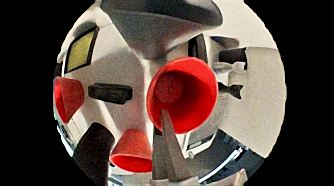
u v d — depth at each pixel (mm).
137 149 96
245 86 181
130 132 143
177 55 168
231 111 248
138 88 156
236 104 225
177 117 131
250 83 156
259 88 116
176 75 167
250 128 136
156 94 164
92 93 89
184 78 161
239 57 132
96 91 90
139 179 606
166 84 165
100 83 116
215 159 1039
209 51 196
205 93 123
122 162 97
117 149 81
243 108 188
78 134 88
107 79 127
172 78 167
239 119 200
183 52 171
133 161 121
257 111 120
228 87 151
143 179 632
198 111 125
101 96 94
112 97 99
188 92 166
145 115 173
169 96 174
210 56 200
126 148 88
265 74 79
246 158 1370
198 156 1275
